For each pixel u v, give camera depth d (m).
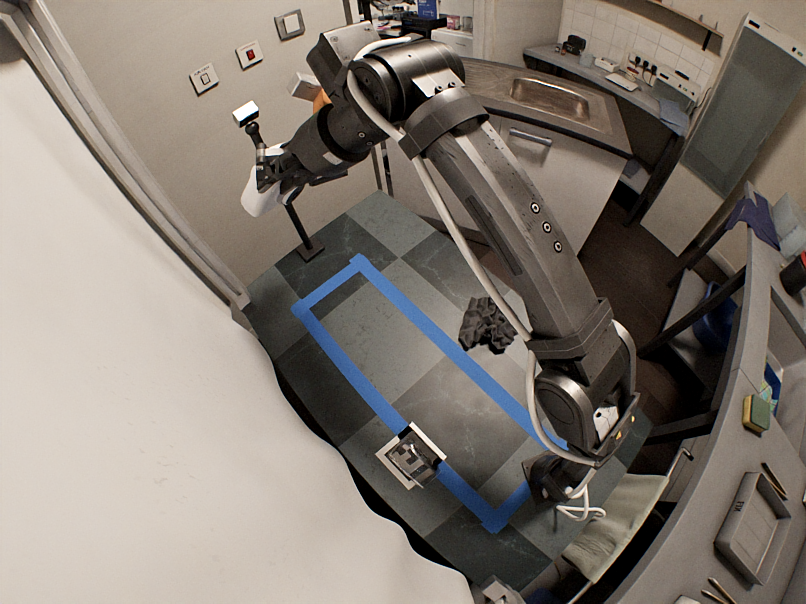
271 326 0.690
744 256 1.207
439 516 0.479
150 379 0.201
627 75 1.134
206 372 0.325
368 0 1.544
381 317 0.678
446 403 0.582
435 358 0.626
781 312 0.434
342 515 0.358
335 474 0.442
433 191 0.198
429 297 0.691
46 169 0.122
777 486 0.219
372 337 0.658
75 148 0.211
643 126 1.419
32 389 0.065
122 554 0.058
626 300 1.434
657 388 1.187
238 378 0.421
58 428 0.070
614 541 0.350
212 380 0.329
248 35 0.556
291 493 0.265
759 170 0.812
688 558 0.236
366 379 0.617
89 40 0.242
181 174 0.724
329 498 0.352
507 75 1.070
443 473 0.519
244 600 0.105
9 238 0.075
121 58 0.345
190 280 0.543
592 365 0.192
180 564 0.084
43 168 0.117
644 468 1.017
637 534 0.653
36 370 0.074
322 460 0.431
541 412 0.552
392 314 0.679
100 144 0.252
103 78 0.342
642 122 1.404
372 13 2.177
